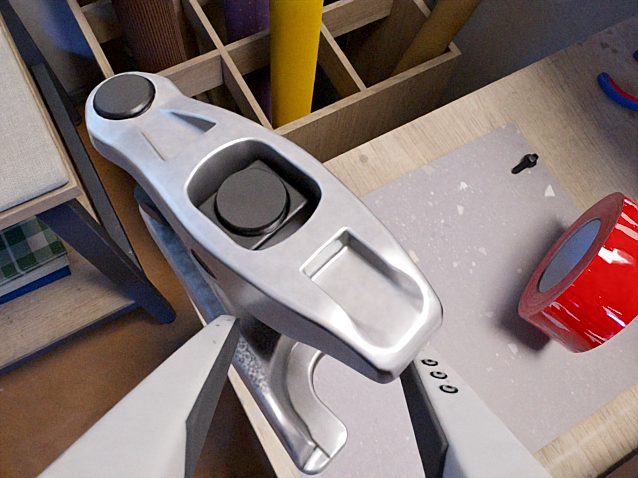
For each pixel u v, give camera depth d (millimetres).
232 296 133
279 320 120
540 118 583
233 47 923
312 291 110
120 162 150
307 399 181
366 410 464
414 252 517
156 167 131
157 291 1168
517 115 582
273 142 132
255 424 456
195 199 132
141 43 887
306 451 169
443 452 87
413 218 529
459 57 959
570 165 566
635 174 569
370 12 1039
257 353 182
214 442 1275
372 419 462
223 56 915
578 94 598
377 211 528
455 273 513
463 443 86
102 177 1479
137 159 135
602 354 497
